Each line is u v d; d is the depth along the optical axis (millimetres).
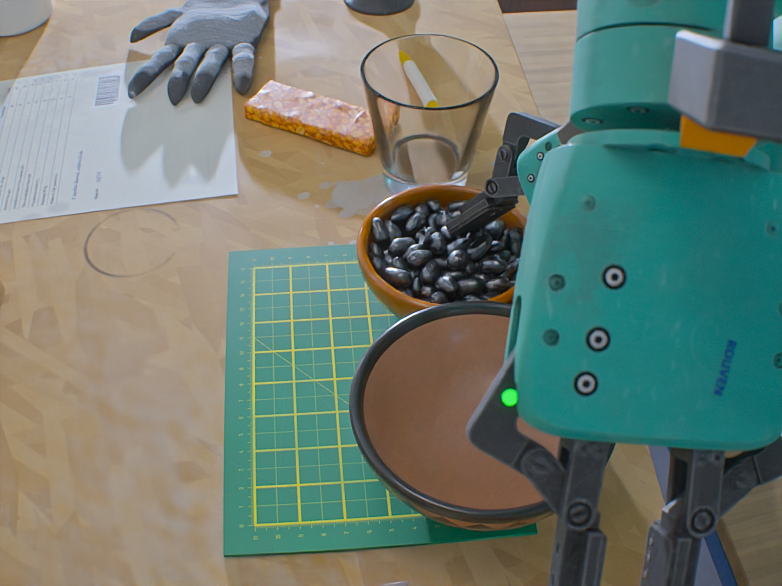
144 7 921
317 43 868
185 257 671
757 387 307
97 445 559
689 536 320
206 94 796
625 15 304
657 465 1246
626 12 304
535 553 515
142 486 540
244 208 707
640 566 508
